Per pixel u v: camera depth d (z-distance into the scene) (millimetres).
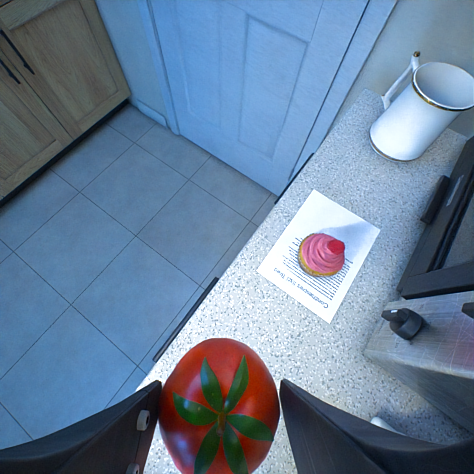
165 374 323
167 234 1357
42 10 998
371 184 435
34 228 1352
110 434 70
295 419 99
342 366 331
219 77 1040
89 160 1519
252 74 919
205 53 978
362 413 312
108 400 1075
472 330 199
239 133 1242
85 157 1527
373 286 370
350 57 665
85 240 1334
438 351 216
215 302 357
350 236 397
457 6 494
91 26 1174
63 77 1208
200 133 1445
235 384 106
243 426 102
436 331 232
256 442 103
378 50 627
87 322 1186
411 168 449
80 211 1395
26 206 1398
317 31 679
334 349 338
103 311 1206
